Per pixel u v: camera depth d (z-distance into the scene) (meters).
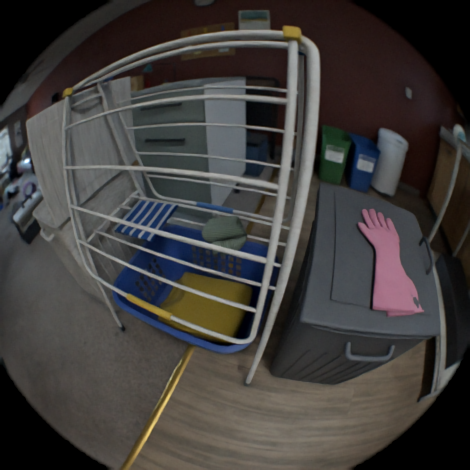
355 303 0.299
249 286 0.888
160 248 0.946
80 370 0.612
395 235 0.395
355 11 0.531
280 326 0.845
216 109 0.840
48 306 0.836
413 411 0.289
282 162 0.246
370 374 0.594
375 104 1.314
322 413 0.515
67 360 0.628
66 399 0.447
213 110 0.817
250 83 1.663
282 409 0.564
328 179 1.685
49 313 0.804
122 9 0.860
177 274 1.051
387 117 1.332
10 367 0.354
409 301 0.265
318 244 0.405
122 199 0.777
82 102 0.370
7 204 2.008
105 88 0.449
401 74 0.873
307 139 0.242
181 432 0.485
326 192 0.542
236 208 1.436
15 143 2.948
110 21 1.100
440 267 0.716
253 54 1.445
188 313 0.812
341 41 0.980
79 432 0.312
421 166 1.416
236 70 1.628
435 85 0.614
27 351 0.549
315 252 0.390
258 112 1.800
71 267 0.724
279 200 0.268
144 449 0.374
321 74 1.367
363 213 0.459
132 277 0.795
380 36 0.650
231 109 0.996
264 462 0.359
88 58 1.652
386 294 0.287
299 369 0.515
